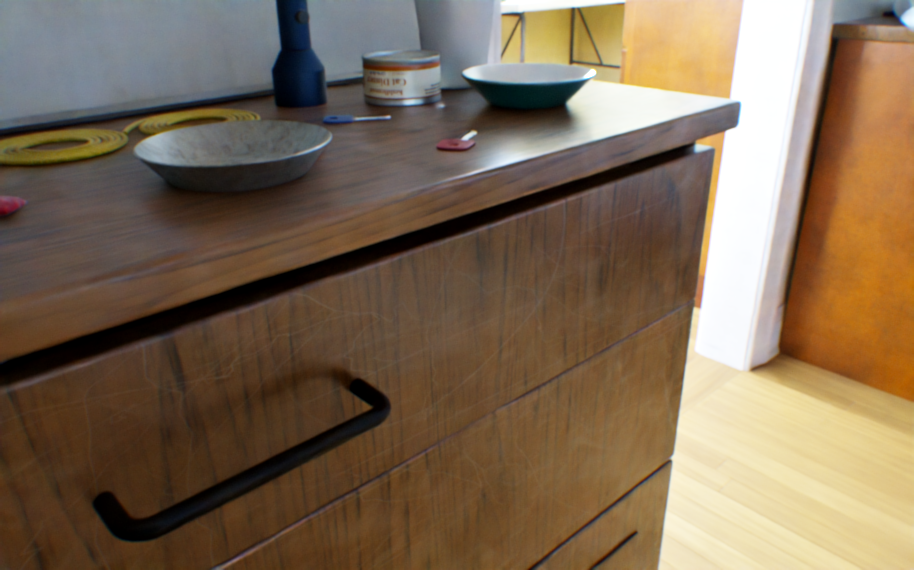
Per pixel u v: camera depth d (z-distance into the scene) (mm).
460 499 518
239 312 350
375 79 596
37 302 276
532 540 604
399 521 479
